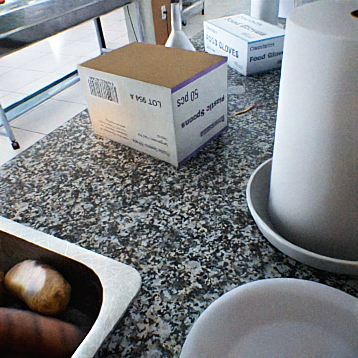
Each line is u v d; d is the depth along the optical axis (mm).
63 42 4630
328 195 304
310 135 286
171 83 441
